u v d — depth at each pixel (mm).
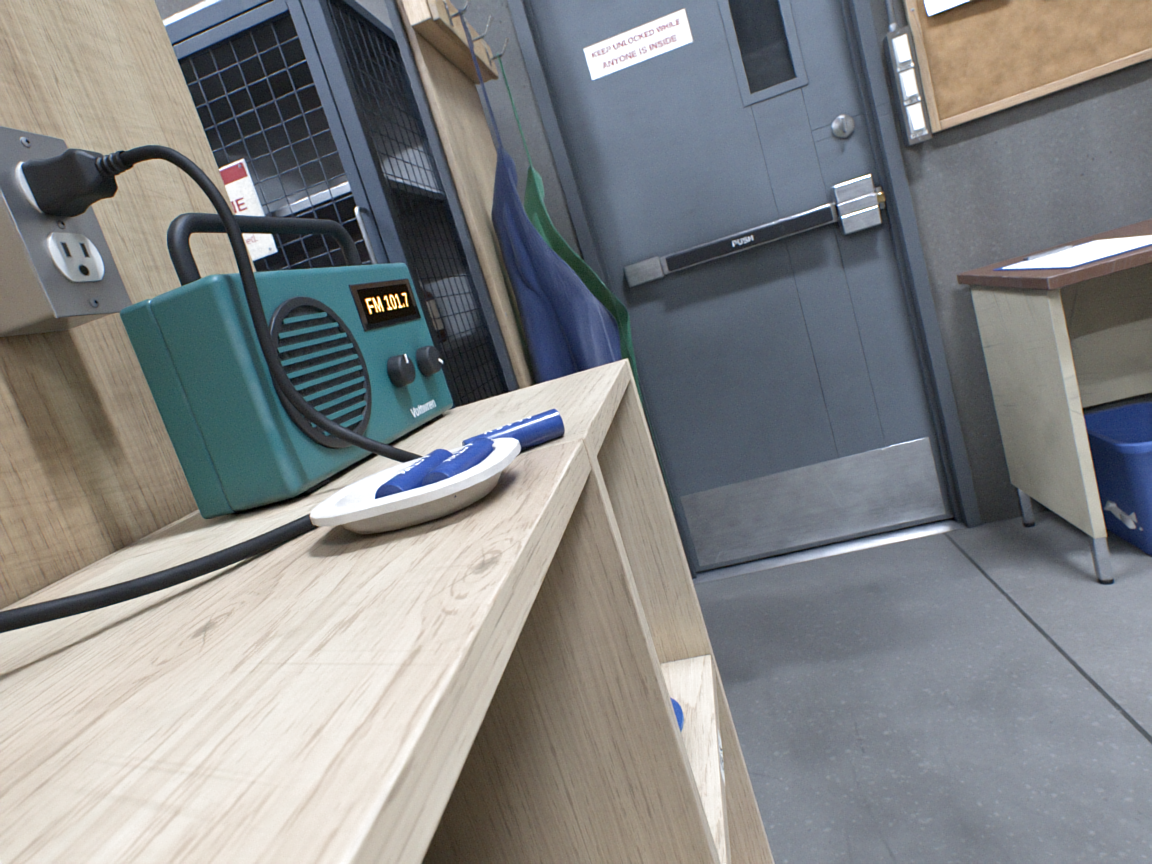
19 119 461
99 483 445
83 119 513
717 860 386
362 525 272
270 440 401
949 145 1910
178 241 410
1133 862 1031
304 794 118
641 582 644
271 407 403
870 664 1629
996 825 1143
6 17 475
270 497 411
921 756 1322
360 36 1763
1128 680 1356
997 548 1951
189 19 1589
